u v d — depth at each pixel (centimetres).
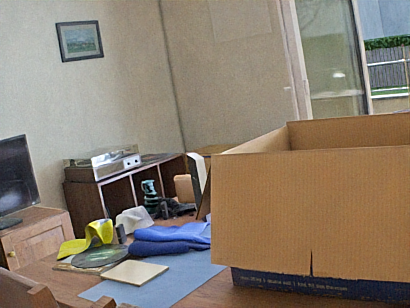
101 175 302.3
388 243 72.0
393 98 630.7
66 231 270.5
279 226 84.1
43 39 315.4
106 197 339.6
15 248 243.2
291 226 82.7
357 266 74.7
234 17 367.2
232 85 383.7
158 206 160.8
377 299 80.3
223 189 92.1
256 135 381.0
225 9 370.4
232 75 381.4
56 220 265.3
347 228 76.5
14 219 262.9
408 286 76.3
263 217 86.3
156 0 407.7
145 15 396.5
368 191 74.9
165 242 126.8
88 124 346.2
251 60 367.3
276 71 356.3
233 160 91.3
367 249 74.1
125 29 377.9
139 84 389.2
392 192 72.4
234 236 89.6
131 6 383.6
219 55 384.5
